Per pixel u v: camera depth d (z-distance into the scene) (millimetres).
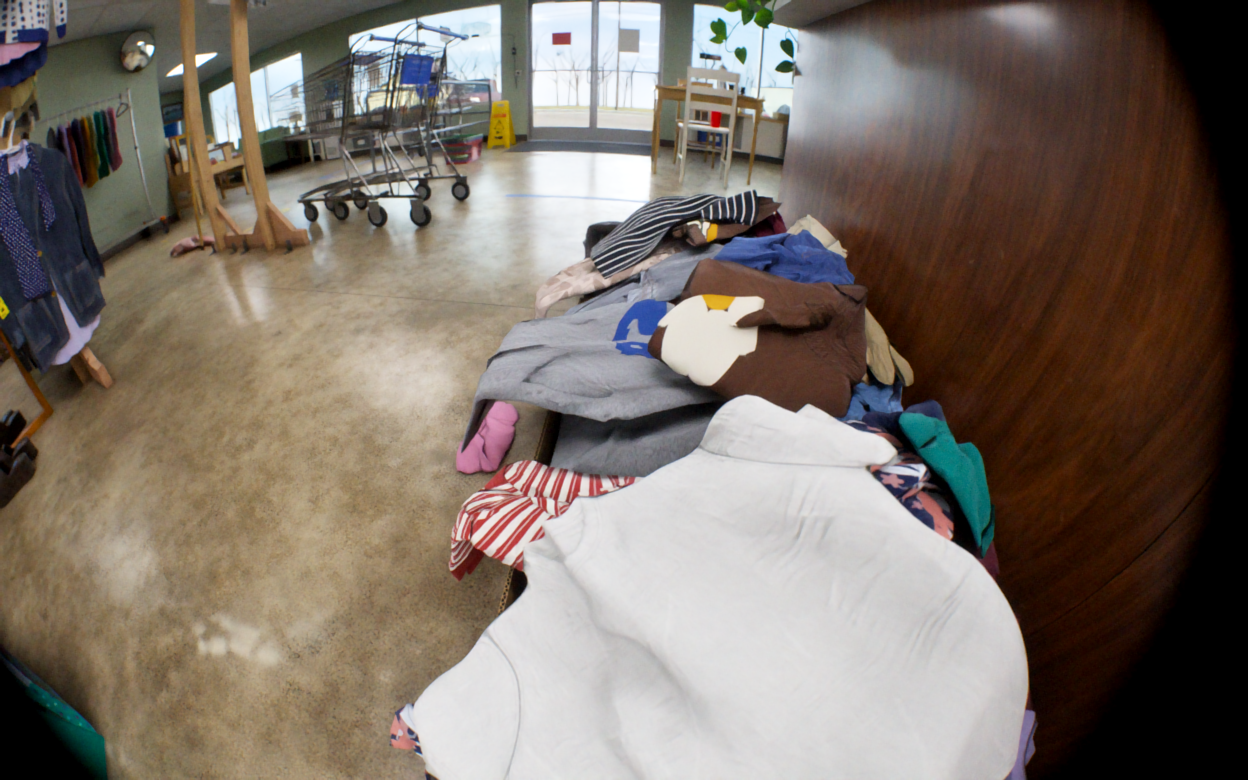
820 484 184
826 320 327
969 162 305
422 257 1487
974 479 168
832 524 167
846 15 527
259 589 394
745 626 166
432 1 4145
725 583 192
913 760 50
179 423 647
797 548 180
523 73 4685
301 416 733
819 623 146
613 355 445
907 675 95
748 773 97
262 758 171
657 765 114
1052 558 130
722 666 150
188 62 1107
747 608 173
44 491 302
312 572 446
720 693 137
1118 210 98
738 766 103
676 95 2669
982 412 287
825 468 191
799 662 136
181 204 3127
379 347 967
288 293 1240
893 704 86
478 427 592
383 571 474
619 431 431
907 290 465
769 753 101
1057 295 186
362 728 264
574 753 146
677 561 222
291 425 707
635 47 4365
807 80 780
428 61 1664
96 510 363
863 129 562
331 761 209
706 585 199
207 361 867
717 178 3081
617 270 732
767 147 4425
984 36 212
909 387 442
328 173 3895
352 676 324
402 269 1391
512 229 1758
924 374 411
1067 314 173
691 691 148
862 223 600
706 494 236
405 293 1226
